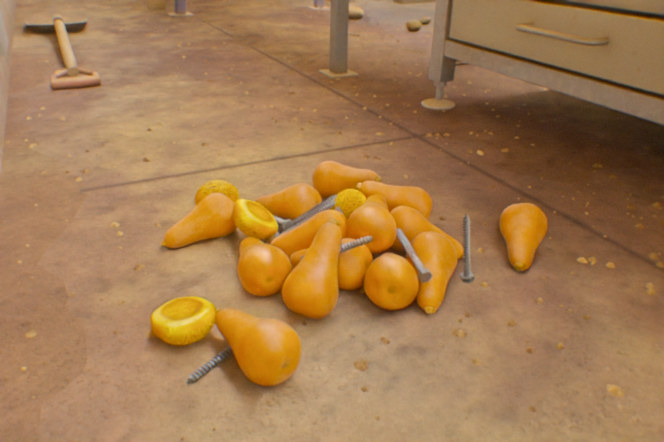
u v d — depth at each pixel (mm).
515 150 1203
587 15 1005
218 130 1296
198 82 1693
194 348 626
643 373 601
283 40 2331
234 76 1768
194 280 746
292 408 550
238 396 563
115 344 630
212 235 826
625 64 956
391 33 2539
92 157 1136
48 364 599
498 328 665
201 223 812
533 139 1262
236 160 1132
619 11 1571
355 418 540
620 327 670
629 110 976
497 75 1821
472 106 1494
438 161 1143
